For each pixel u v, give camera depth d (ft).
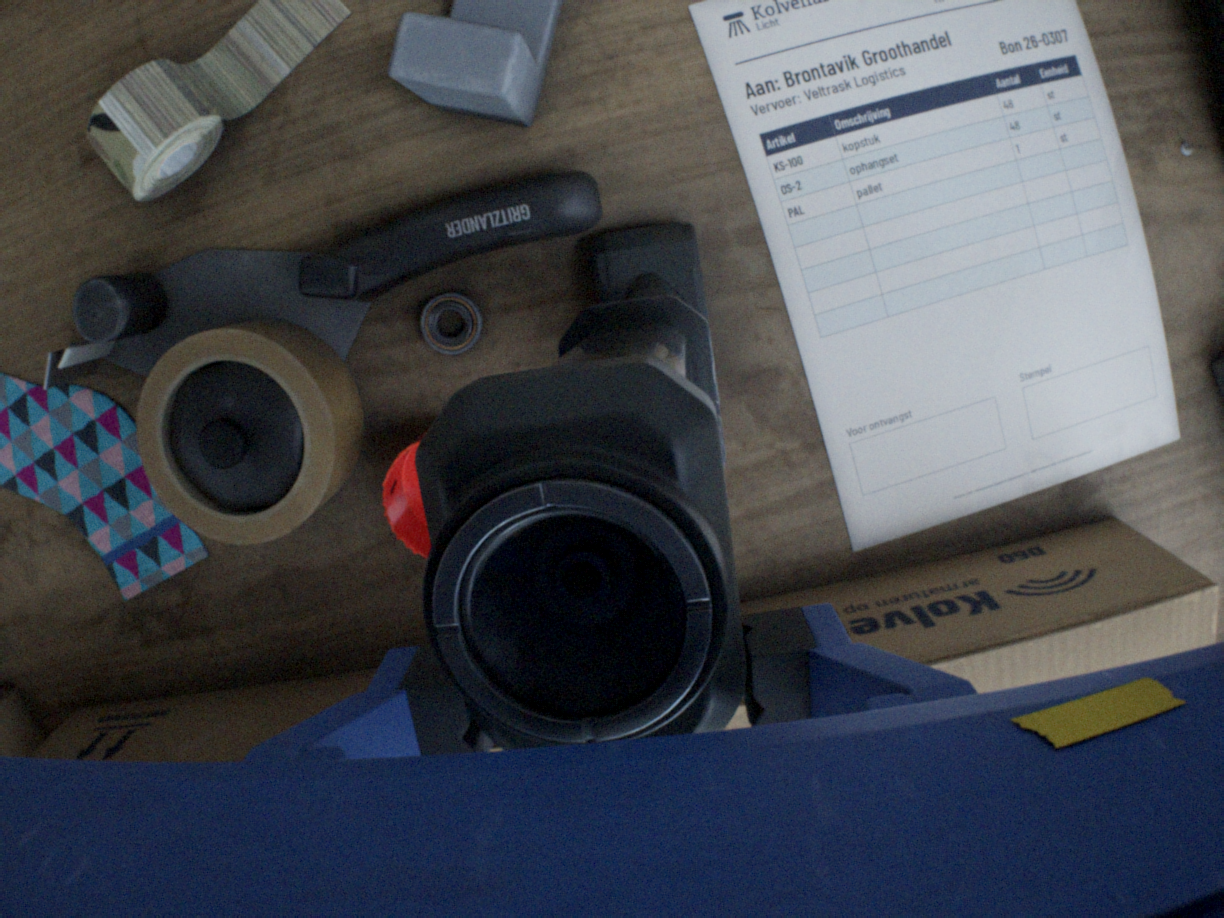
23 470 1.561
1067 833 0.200
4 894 0.218
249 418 1.352
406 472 1.512
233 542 1.395
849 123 1.353
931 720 0.265
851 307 1.426
